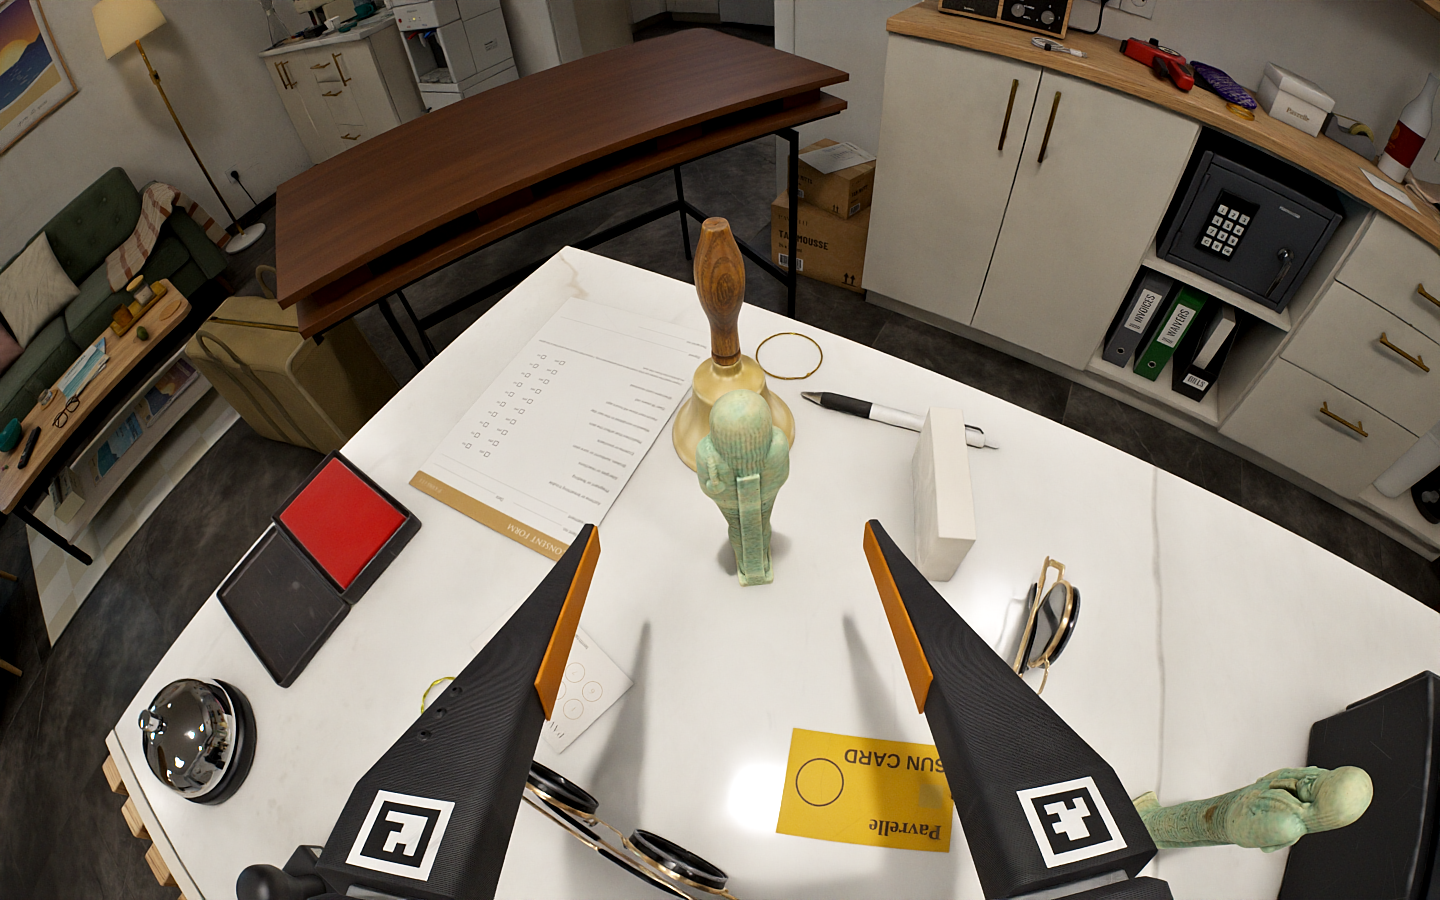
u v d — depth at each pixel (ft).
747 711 0.917
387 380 4.923
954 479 0.959
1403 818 0.416
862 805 0.812
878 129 5.432
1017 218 4.136
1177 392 4.550
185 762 0.705
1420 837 0.363
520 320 1.539
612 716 0.918
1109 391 5.006
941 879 0.731
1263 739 0.773
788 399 1.318
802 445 1.239
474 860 0.283
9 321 4.451
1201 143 3.141
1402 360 2.747
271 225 8.410
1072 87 3.158
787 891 0.739
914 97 3.849
